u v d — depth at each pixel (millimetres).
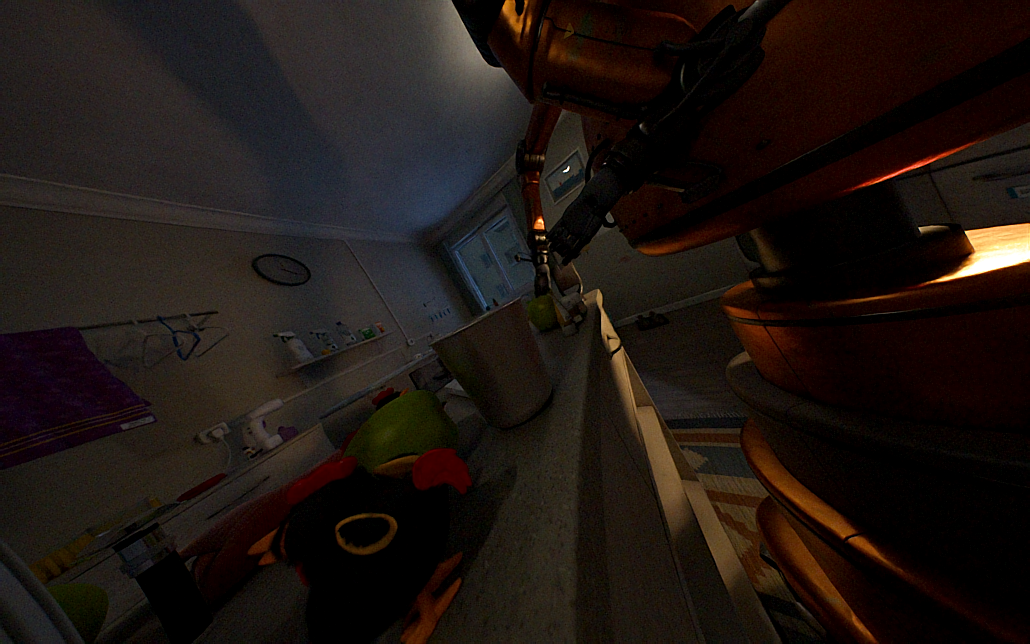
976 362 320
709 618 456
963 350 320
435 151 2149
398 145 1933
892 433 348
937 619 380
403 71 1542
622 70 285
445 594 137
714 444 1099
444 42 1526
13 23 1139
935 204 1110
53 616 170
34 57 1203
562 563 123
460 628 127
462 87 1784
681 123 273
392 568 119
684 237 354
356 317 2344
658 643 195
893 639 460
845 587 479
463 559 151
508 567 134
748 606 665
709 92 262
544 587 120
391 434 201
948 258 339
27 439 1150
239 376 1686
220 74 1317
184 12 1166
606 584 138
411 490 139
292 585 225
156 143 1486
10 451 1138
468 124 2071
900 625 428
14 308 1404
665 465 666
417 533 125
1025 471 310
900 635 441
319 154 1761
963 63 231
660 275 2602
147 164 1563
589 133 415
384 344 2453
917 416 353
